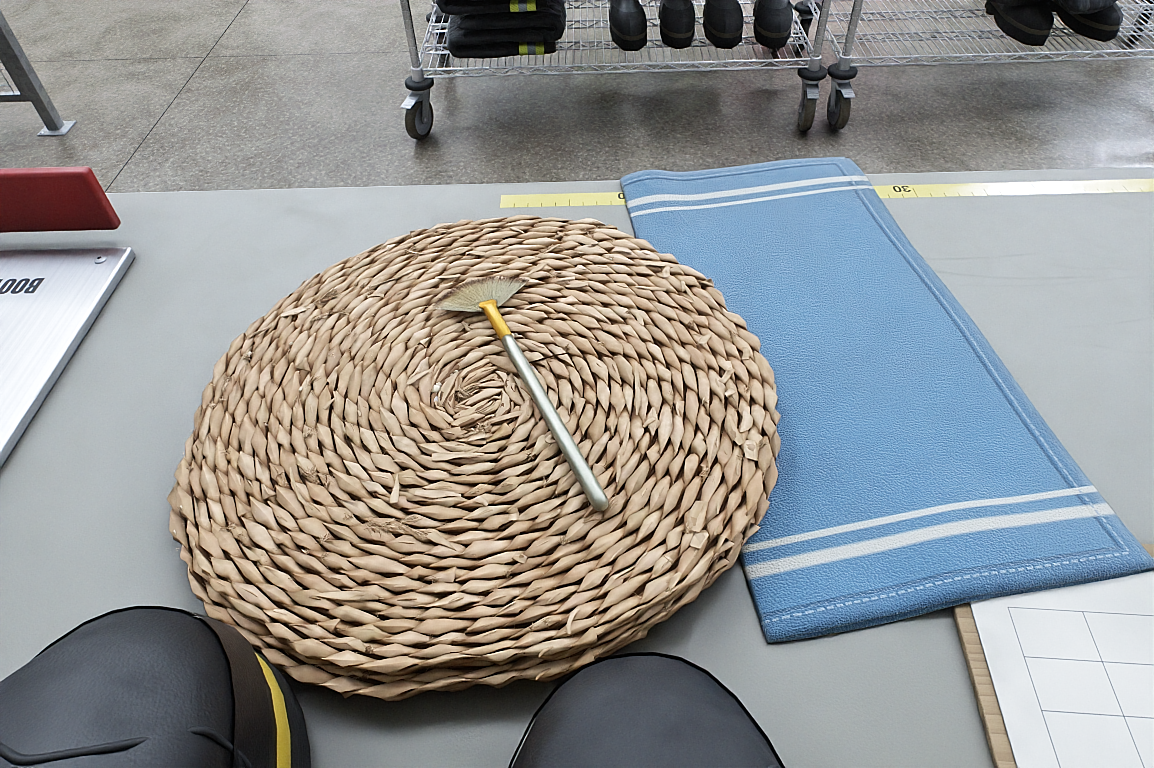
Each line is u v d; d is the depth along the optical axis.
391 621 0.310
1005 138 2.313
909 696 0.305
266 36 2.954
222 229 0.536
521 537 0.333
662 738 0.210
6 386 0.424
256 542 0.338
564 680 0.248
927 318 0.451
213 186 2.231
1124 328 0.447
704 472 0.350
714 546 0.328
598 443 0.366
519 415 0.380
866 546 0.349
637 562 0.324
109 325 0.469
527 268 0.461
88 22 3.089
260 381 0.407
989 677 0.306
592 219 0.489
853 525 0.357
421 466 0.366
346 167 2.286
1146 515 0.360
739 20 2.272
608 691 0.226
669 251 0.503
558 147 2.337
